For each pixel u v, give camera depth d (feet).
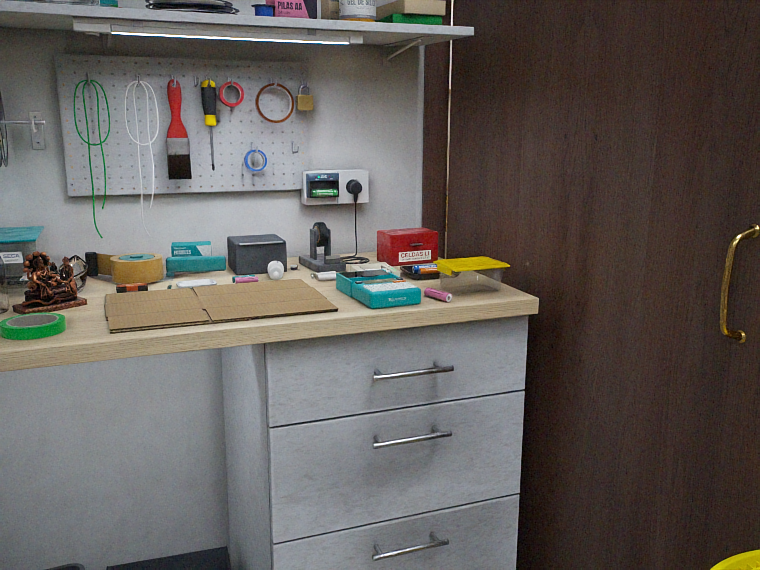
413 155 6.491
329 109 6.128
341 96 6.141
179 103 5.514
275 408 4.527
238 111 5.796
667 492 4.230
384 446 4.703
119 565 5.878
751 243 3.550
